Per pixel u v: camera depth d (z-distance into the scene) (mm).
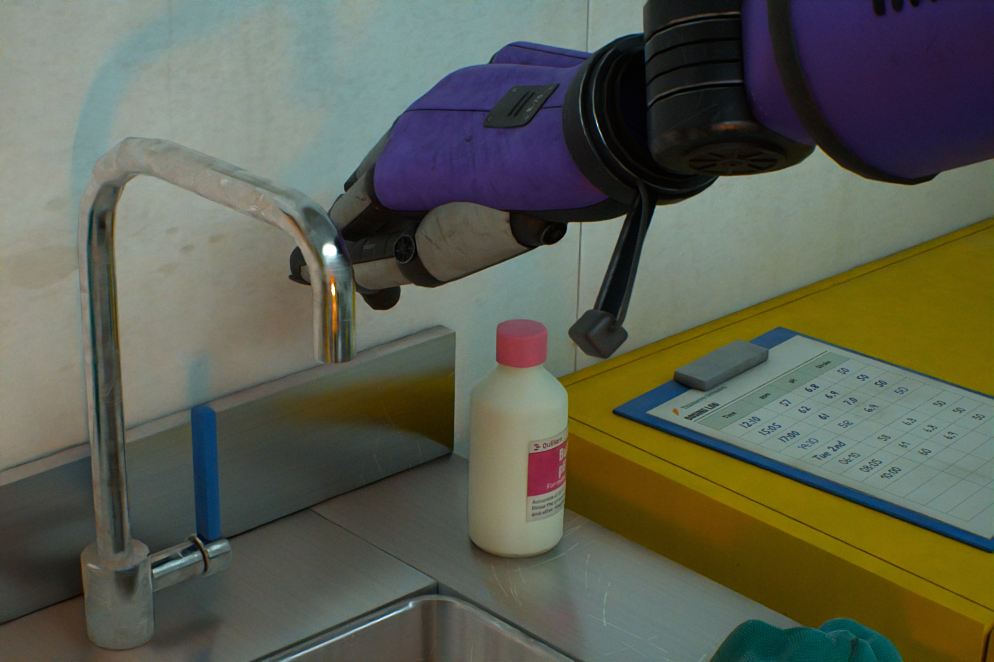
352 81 1400
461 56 1459
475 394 1385
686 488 1470
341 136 1411
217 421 1395
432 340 1506
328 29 1371
